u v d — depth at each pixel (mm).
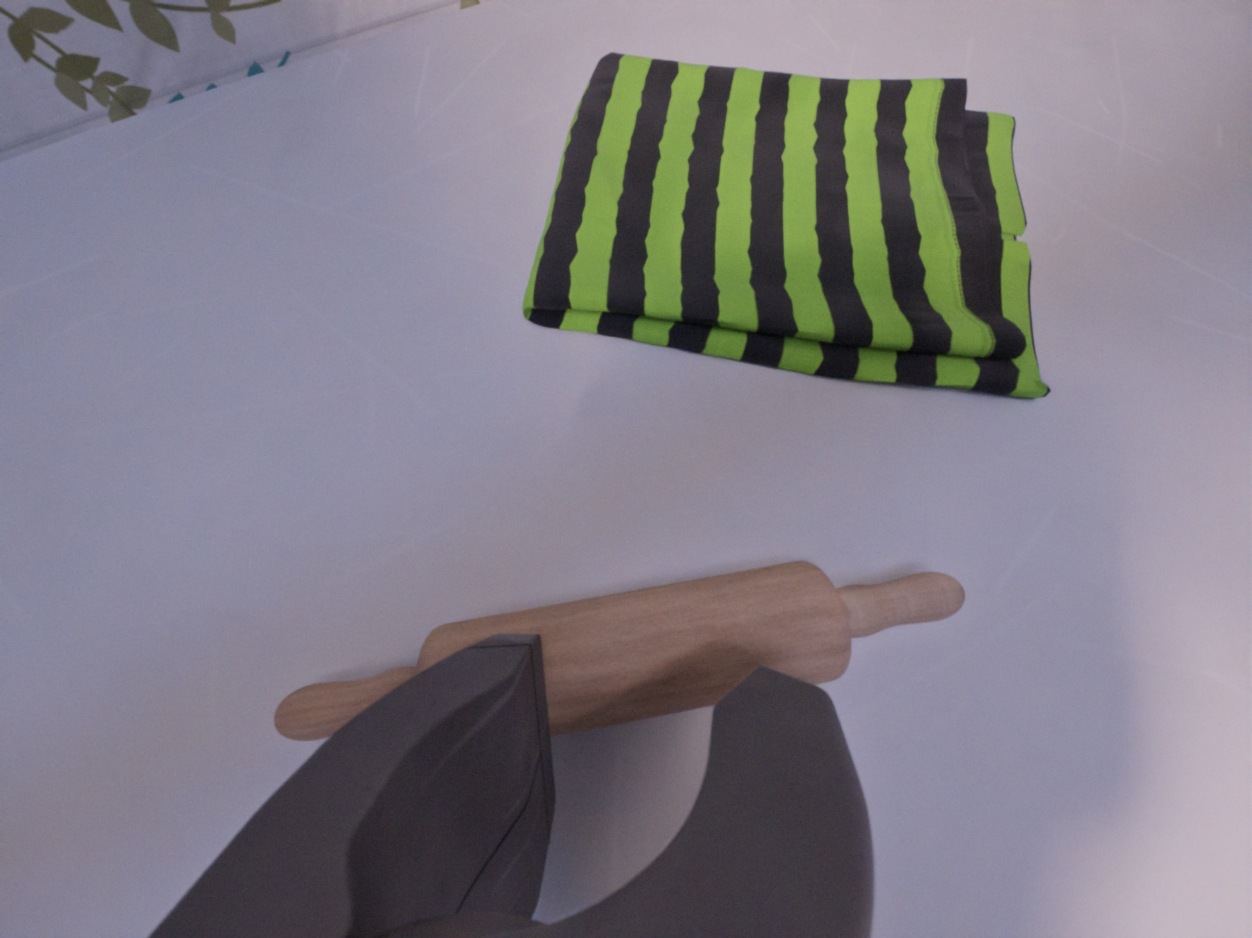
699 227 263
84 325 248
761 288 244
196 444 223
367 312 251
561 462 221
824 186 275
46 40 267
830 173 279
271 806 72
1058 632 194
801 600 158
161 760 175
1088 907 161
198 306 252
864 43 344
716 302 236
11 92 275
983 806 172
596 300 231
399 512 211
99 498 213
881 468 220
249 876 62
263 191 284
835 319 232
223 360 240
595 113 290
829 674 159
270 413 229
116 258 265
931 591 171
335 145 299
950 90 291
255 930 56
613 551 206
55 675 185
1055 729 181
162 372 237
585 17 353
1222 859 165
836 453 223
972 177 286
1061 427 229
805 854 64
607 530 209
